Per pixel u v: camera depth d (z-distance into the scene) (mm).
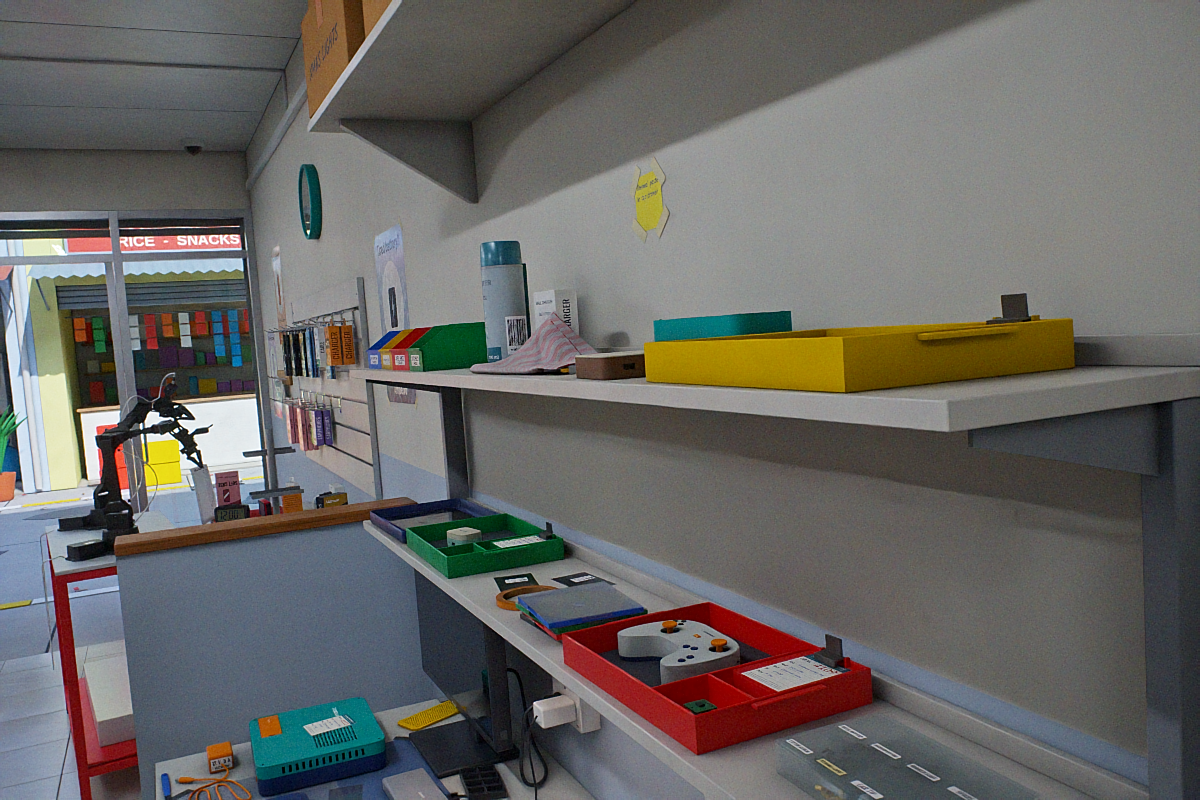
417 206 2376
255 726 1962
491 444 2031
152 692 2410
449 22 1322
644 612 1229
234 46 3687
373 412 3059
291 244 4343
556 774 1784
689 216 1222
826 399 622
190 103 4477
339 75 1643
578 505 1638
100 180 5316
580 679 1064
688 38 1184
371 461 3092
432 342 1603
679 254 1254
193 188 5516
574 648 1085
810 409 638
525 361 1370
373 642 2639
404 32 1351
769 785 794
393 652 2664
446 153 1926
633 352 1003
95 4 3156
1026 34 746
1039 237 753
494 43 1431
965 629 863
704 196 1186
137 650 2392
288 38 3637
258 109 4677
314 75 1822
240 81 4171
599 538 1572
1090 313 719
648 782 1493
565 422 1655
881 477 944
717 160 1152
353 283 3079
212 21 3395
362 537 2615
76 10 3198
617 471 1486
